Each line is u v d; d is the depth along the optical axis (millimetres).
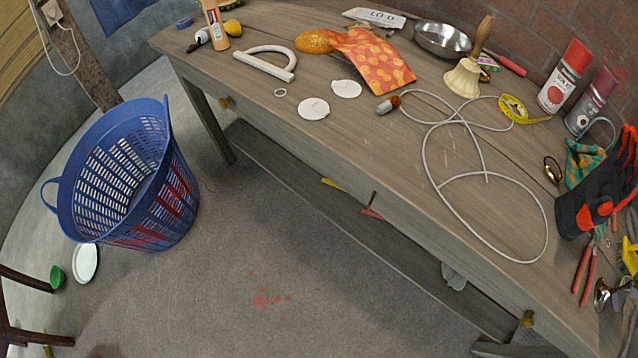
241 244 1043
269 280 961
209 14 390
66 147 1477
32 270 878
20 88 805
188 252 1025
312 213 1106
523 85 410
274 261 1002
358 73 406
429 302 872
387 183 295
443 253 356
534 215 256
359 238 839
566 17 236
